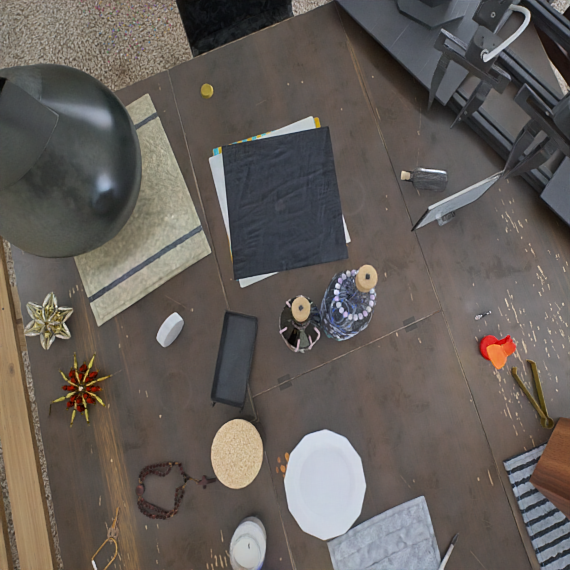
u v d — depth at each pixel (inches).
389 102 35.32
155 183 34.43
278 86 35.85
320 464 30.19
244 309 32.58
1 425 42.73
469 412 30.80
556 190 32.07
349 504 29.50
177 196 34.19
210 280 33.06
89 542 29.96
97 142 24.68
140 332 32.49
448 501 29.79
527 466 29.89
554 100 33.64
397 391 31.20
